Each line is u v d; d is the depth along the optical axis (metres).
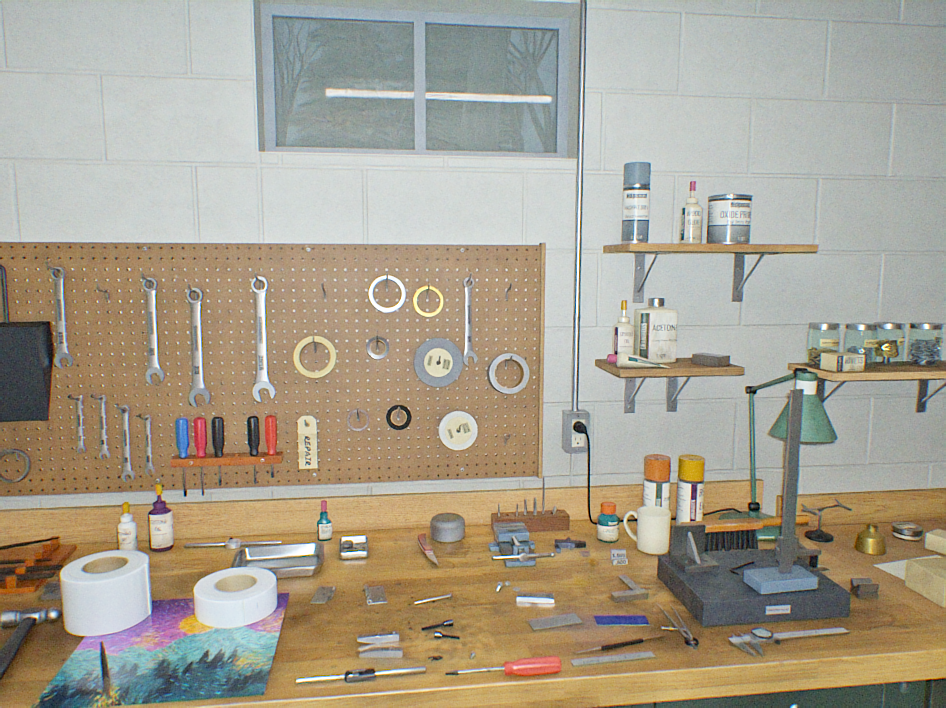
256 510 1.827
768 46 1.873
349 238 1.792
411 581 1.570
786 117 1.904
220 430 1.748
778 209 1.934
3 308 1.680
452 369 1.817
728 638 1.324
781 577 1.416
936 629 1.368
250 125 1.727
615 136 1.849
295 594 1.507
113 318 1.716
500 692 1.189
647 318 1.814
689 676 1.233
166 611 1.424
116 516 1.782
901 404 2.060
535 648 1.297
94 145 1.686
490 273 1.824
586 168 1.850
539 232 1.855
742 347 1.971
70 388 1.723
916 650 1.293
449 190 1.810
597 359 1.903
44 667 1.232
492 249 1.817
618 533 1.800
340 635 1.341
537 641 1.321
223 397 1.774
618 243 1.887
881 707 1.355
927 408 2.073
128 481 1.769
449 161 1.801
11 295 1.679
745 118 1.889
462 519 1.816
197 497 1.824
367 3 1.803
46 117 1.665
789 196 1.934
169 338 1.739
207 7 1.681
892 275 2.004
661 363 1.828
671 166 1.879
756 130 1.898
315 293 1.772
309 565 1.581
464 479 1.915
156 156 1.707
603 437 1.950
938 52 1.938
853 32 1.899
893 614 1.426
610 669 1.230
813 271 1.971
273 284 1.755
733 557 1.577
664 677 1.226
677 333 1.941
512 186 1.830
